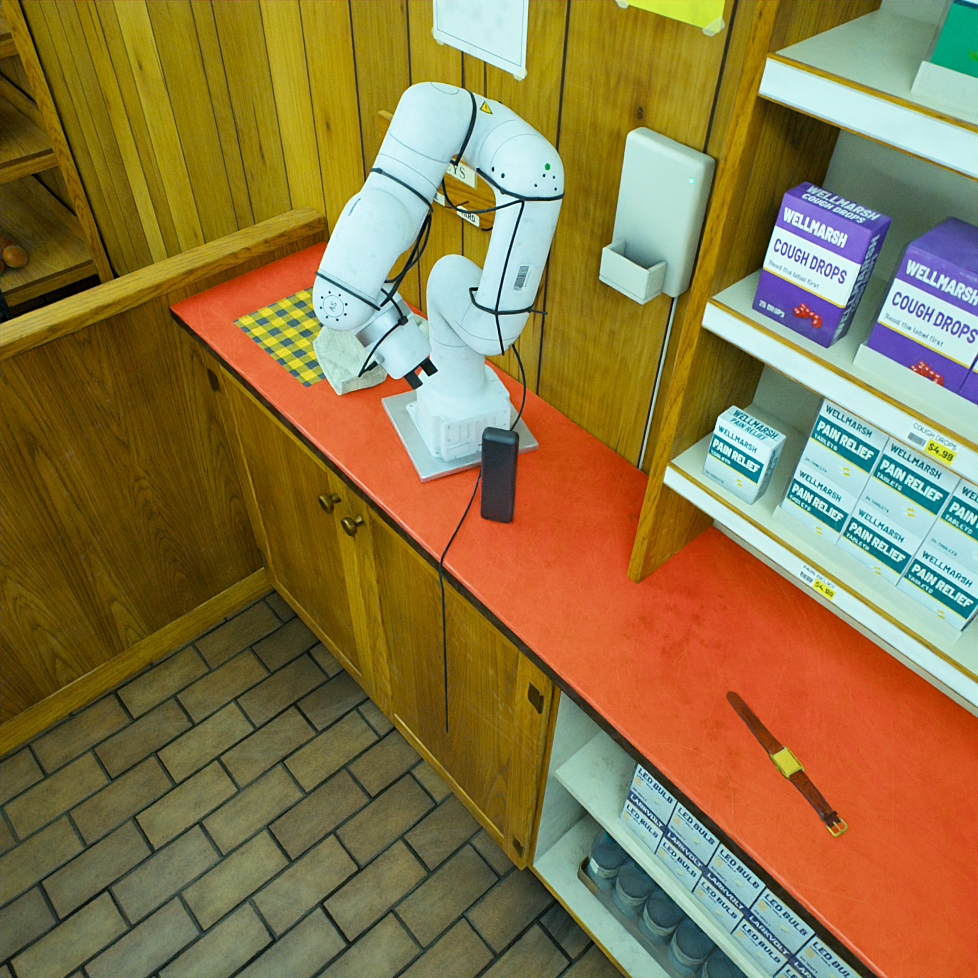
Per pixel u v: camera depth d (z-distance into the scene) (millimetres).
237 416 1657
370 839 1799
